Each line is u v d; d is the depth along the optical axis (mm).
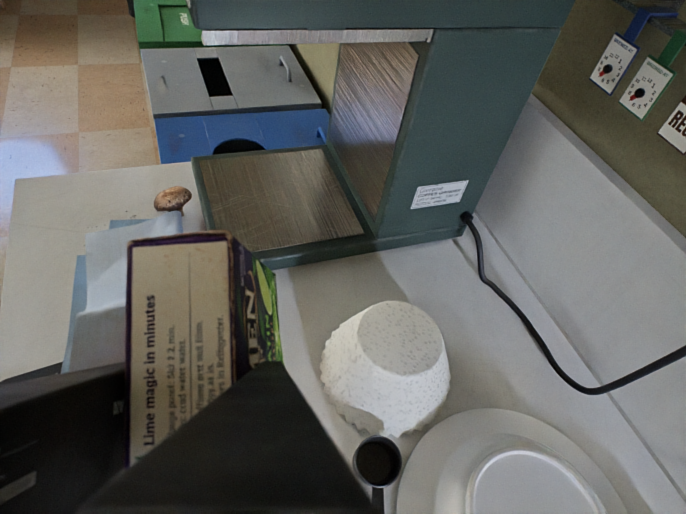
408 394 438
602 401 528
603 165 504
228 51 1340
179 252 113
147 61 1242
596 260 520
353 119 596
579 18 511
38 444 80
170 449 53
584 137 531
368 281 593
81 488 93
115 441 107
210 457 50
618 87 482
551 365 540
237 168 647
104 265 545
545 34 441
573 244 547
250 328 124
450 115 477
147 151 2082
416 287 598
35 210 590
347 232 597
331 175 667
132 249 114
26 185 616
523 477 422
